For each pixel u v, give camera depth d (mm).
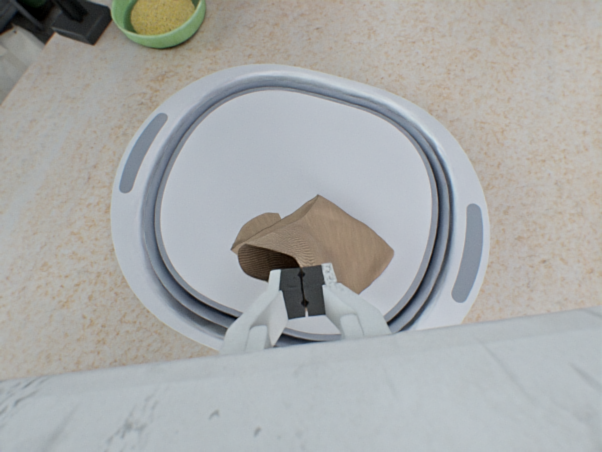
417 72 261
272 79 234
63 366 199
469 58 265
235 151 204
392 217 190
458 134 244
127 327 206
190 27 260
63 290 213
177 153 204
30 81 264
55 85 263
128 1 278
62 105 257
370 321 62
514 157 237
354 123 209
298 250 111
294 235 134
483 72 260
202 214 192
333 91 221
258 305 75
